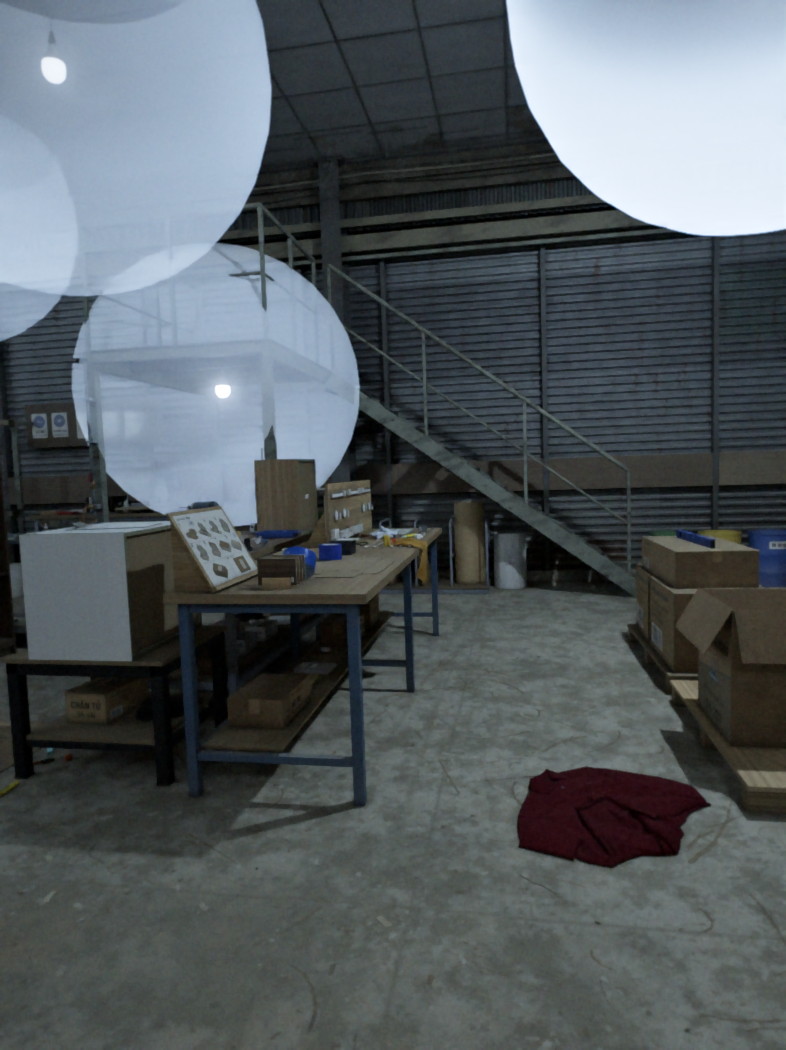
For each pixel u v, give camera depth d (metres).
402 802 2.441
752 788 2.261
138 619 2.671
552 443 6.894
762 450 6.572
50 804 2.513
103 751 2.989
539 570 6.962
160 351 4.718
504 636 4.781
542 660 4.161
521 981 1.573
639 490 6.787
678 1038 1.403
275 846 2.180
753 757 2.479
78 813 2.438
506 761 2.752
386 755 2.849
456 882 1.958
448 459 6.163
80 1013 1.521
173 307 5.036
